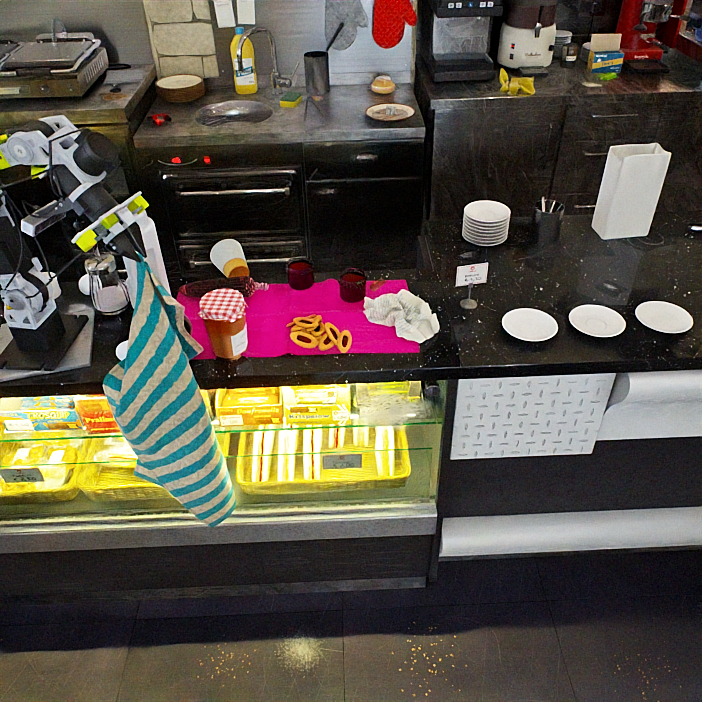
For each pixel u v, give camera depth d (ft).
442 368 4.268
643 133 8.934
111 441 5.911
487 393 4.596
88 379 4.249
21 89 7.859
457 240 5.552
